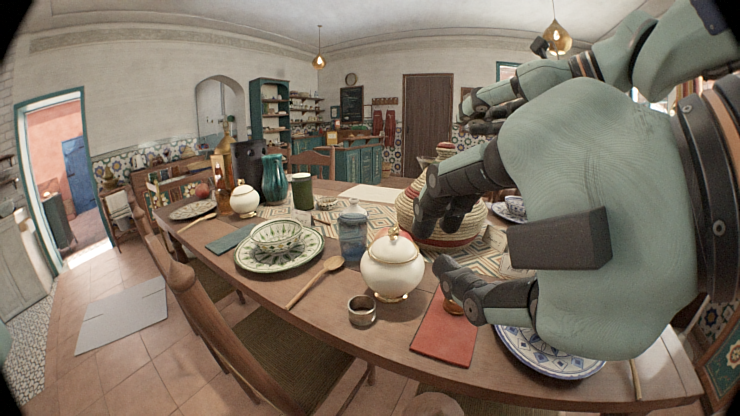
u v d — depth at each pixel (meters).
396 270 0.343
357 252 0.556
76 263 1.226
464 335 0.304
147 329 0.899
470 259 0.514
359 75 4.333
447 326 0.325
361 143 3.360
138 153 1.770
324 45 4.015
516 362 0.250
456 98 3.688
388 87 4.174
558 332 0.059
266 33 2.951
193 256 1.363
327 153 3.143
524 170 0.069
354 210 0.689
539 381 0.211
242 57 2.941
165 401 0.557
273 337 0.615
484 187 0.106
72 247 1.491
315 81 4.734
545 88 0.186
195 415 0.561
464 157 0.111
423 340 0.302
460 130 3.863
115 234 1.606
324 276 0.462
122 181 1.763
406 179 4.574
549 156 0.059
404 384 0.854
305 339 0.622
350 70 4.372
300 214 0.683
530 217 0.066
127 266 1.434
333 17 2.758
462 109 0.306
